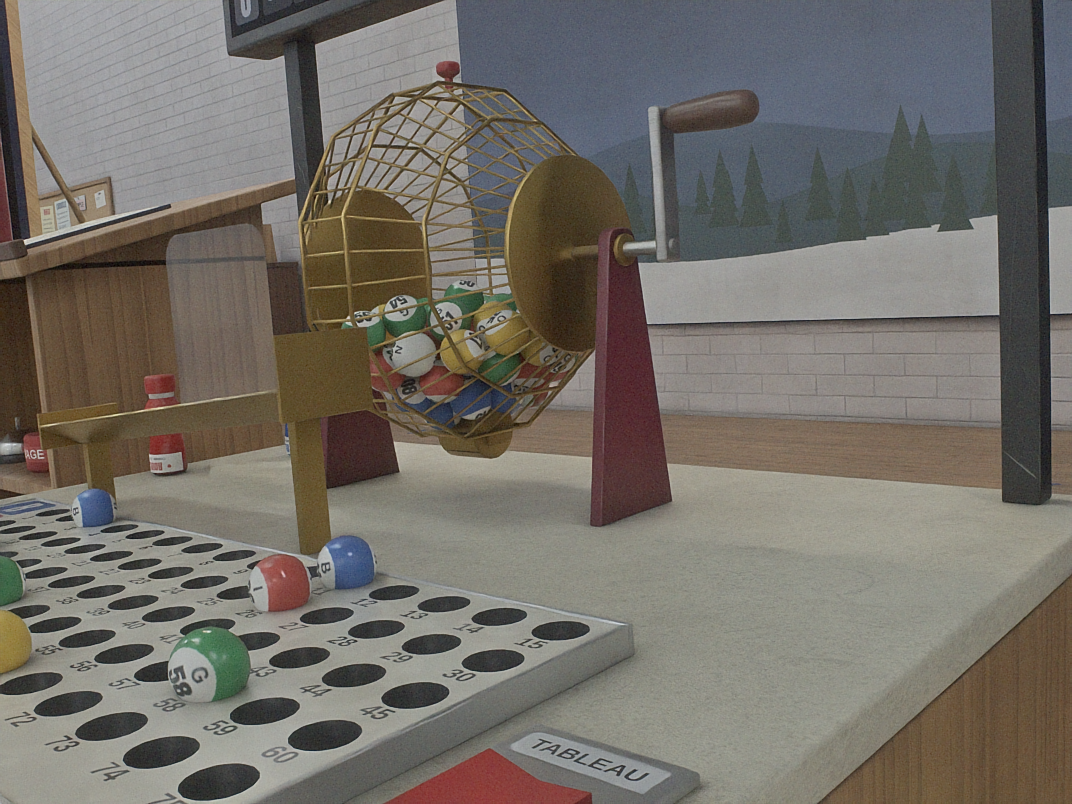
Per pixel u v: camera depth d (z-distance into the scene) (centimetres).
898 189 334.7
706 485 95.5
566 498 94.2
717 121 75.1
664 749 43.2
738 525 79.9
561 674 49.9
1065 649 69.7
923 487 88.3
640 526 81.8
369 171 508.5
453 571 72.7
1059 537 70.1
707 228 384.3
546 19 420.5
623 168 405.6
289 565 61.0
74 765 41.5
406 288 107.9
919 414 342.5
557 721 46.8
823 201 352.5
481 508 92.4
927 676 51.3
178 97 614.4
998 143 77.5
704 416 396.8
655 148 78.8
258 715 47.5
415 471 113.4
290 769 40.1
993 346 323.5
